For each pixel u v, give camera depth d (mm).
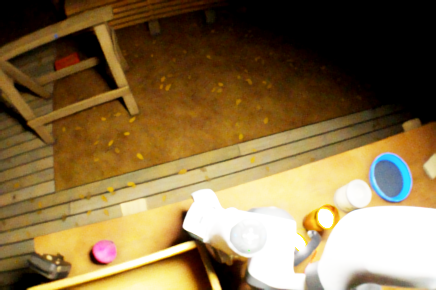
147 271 710
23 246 1438
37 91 1676
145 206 847
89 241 763
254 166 1690
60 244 754
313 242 595
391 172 864
